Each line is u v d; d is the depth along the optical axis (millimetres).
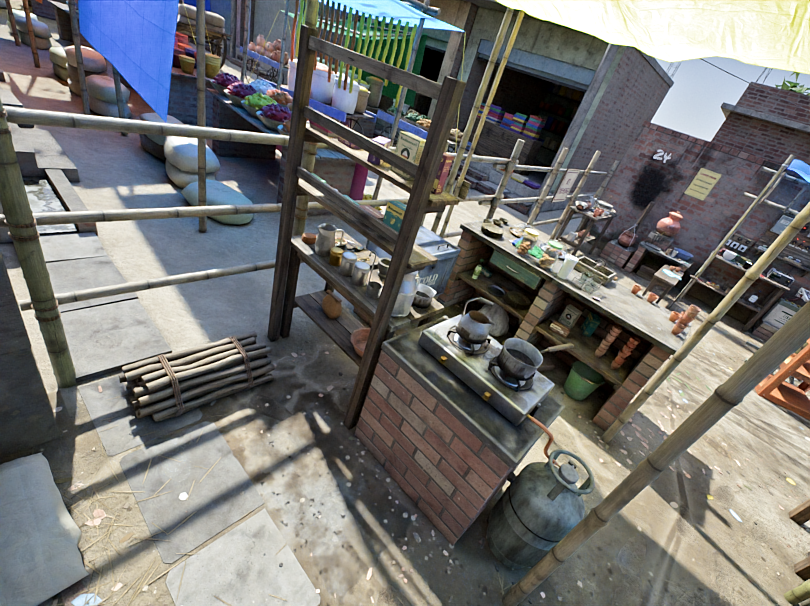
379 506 1893
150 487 1667
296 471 1916
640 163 6485
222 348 2141
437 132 1346
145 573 1428
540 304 2978
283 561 1585
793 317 872
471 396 1694
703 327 2213
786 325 880
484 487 1604
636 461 2707
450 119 1333
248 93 4670
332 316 2492
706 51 1365
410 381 1761
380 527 1810
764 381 4292
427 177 1423
